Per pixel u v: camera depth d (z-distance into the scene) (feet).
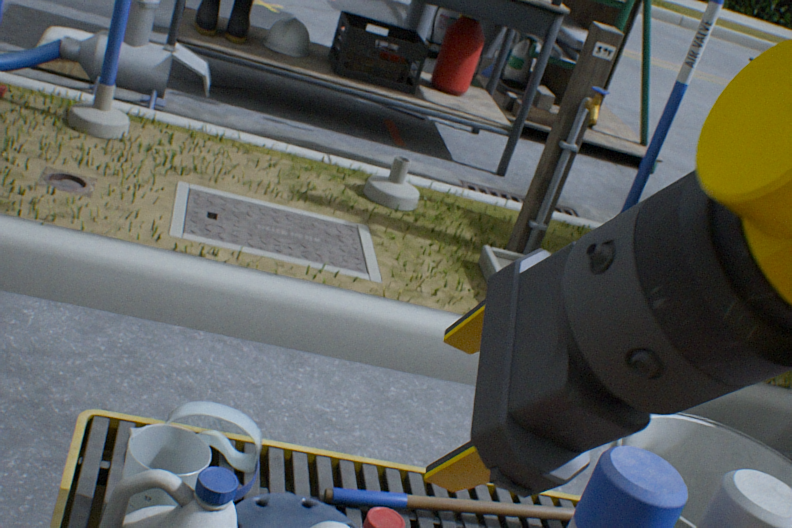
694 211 1.287
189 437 4.656
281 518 4.970
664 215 1.315
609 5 19.177
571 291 1.420
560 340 1.481
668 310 1.292
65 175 10.442
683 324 1.285
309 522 5.006
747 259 1.241
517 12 15.653
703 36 12.263
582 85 11.235
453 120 16.269
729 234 1.260
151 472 3.690
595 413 1.465
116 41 11.425
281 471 5.423
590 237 1.455
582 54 11.287
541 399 1.482
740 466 4.699
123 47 13.527
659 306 1.300
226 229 10.443
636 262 1.329
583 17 21.647
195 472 4.398
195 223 10.345
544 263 1.622
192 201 10.818
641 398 1.401
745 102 1.180
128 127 11.924
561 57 19.528
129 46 13.564
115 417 5.399
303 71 15.663
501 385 1.563
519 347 1.581
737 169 1.135
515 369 1.565
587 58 11.124
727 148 1.168
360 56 16.388
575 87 11.273
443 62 17.059
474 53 16.981
